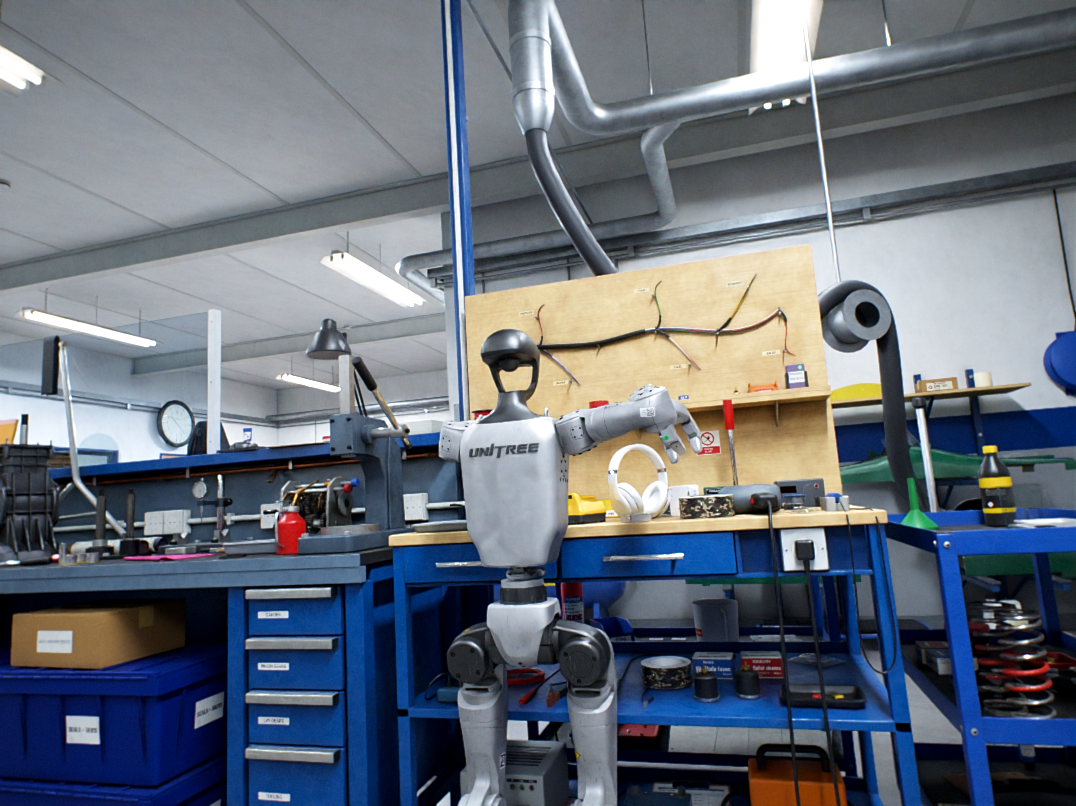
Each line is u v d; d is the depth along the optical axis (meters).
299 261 6.845
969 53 2.991
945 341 4.405
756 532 1.455
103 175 4.936
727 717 1.386
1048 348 4.186
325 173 5.107
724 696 1.524
